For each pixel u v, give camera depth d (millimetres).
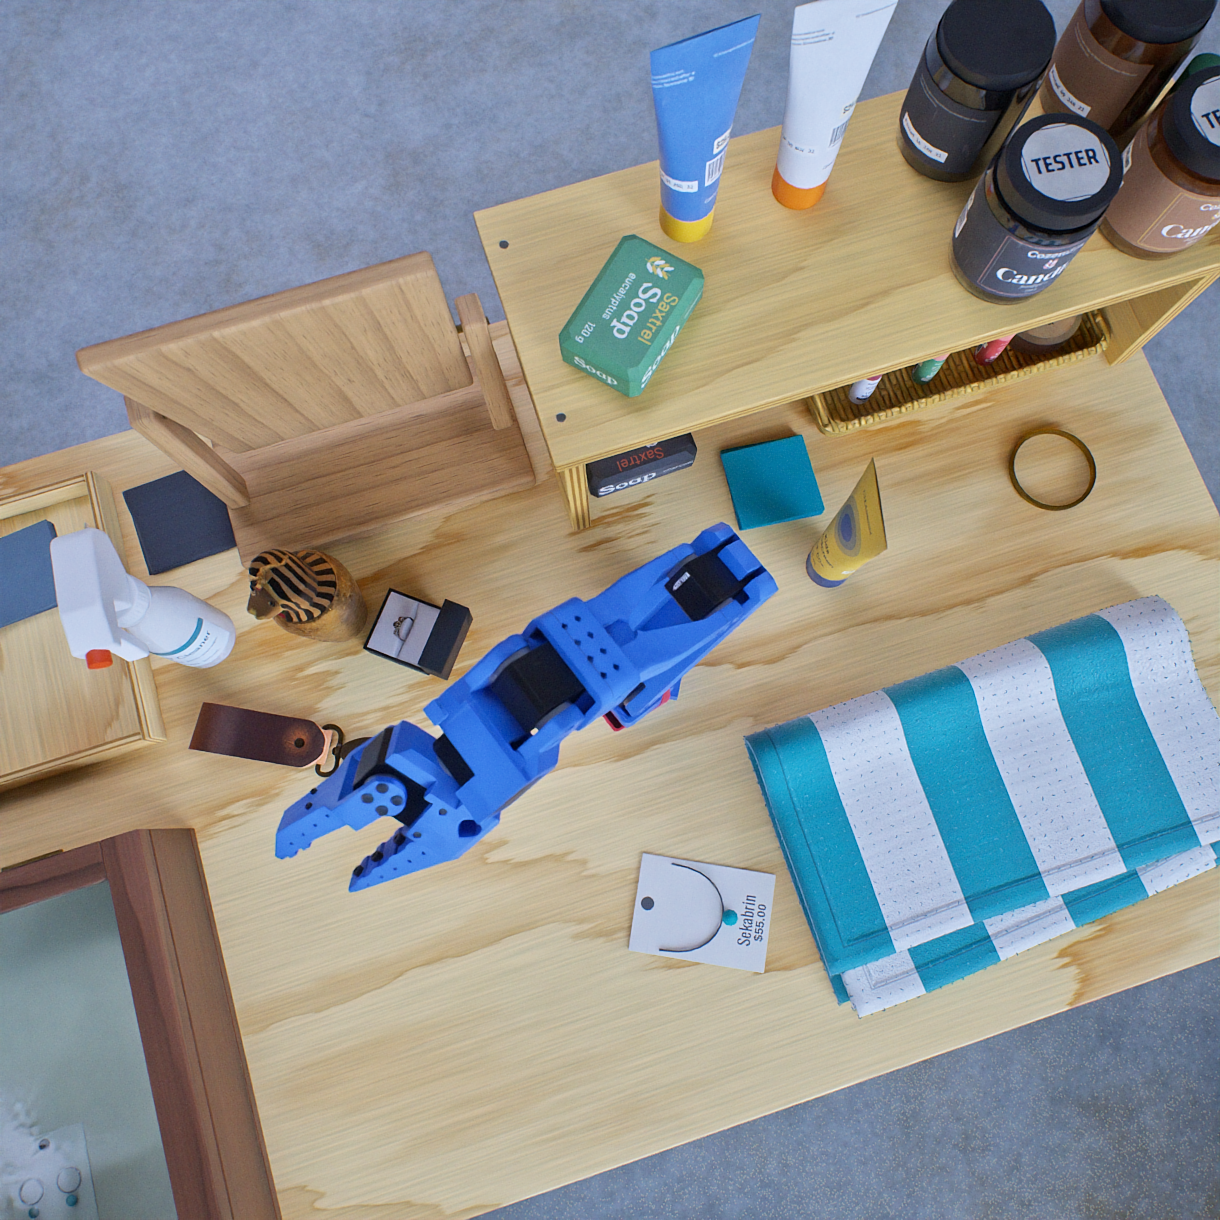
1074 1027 1422
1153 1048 1416
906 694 747
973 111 612
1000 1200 1375
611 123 1735
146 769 771
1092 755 750
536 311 666
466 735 473
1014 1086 1406
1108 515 812
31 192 1710
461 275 1675
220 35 1775
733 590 560
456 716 474
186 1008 661
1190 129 578
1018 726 753
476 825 504
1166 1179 1380
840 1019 731
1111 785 745
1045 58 590
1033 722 754
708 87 551
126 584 642
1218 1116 1397
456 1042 729
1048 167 573
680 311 634
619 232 678
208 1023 685
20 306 1665
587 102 1744
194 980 684
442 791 485
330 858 757
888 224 679
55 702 776
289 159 1722
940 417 830
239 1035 727
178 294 1669
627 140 1728
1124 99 646
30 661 783
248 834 761
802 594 799
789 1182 1381
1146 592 798
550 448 646
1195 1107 1399
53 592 786
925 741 748
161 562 802
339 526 793
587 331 628
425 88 1751
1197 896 749
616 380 634
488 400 752
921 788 745
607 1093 721
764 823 761
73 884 664
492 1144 714
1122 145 691
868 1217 1371
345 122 1737
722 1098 720
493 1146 714
